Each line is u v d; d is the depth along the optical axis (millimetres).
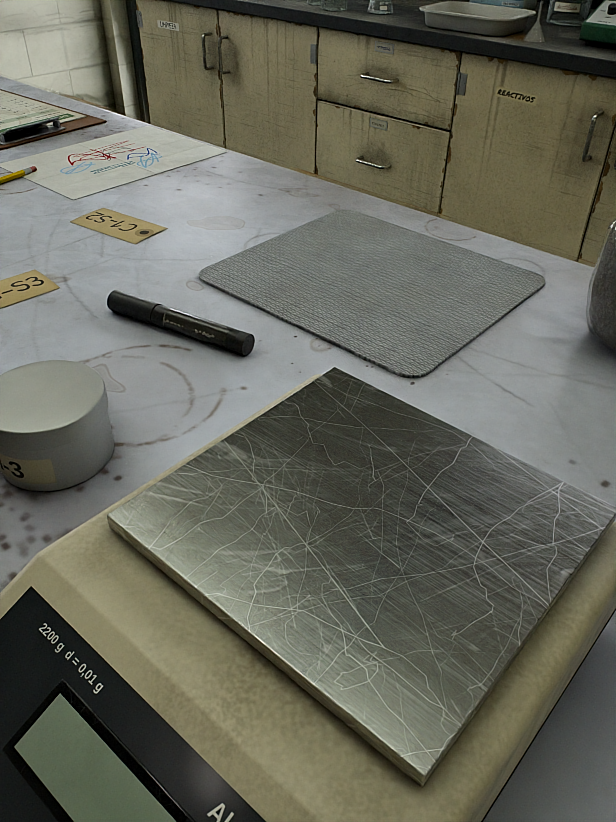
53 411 395
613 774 288
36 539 383
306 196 795
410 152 1851
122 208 757
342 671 233
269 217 744
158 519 286
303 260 656
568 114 1538
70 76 3429
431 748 213
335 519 288
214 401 485
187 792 219
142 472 427
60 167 854
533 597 259
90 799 224
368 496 299
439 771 218
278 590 259
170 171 852
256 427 335
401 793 212
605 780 286
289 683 240
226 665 245
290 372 515
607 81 1455
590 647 304
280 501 296
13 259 654
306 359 529
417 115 1787
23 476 403
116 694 242
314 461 316
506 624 249
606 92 1466
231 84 2167
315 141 2051
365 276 633
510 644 243
